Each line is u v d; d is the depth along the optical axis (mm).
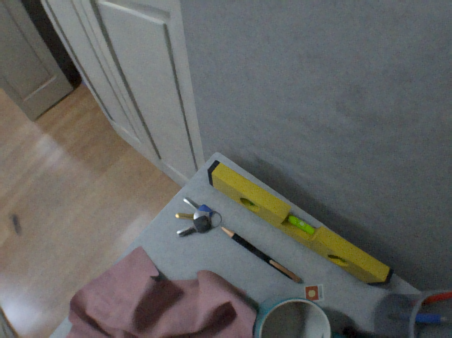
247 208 368
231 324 290
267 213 332
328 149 265
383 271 276
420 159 185
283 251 342
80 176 1201
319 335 229
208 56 279
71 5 481
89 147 1286
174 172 1026
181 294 310
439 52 117
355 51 161
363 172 252
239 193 337
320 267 330
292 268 331
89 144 1295
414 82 145
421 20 112
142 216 1110
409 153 190
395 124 182
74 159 1249
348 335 266
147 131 855
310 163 308
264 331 284
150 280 275
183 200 378
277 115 282
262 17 191
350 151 243
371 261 283
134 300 267
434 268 272
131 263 329
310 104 235
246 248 338
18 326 815
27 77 1166
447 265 247
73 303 284
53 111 1421
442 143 159
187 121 569
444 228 214
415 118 164
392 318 259
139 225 1090
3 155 1261
